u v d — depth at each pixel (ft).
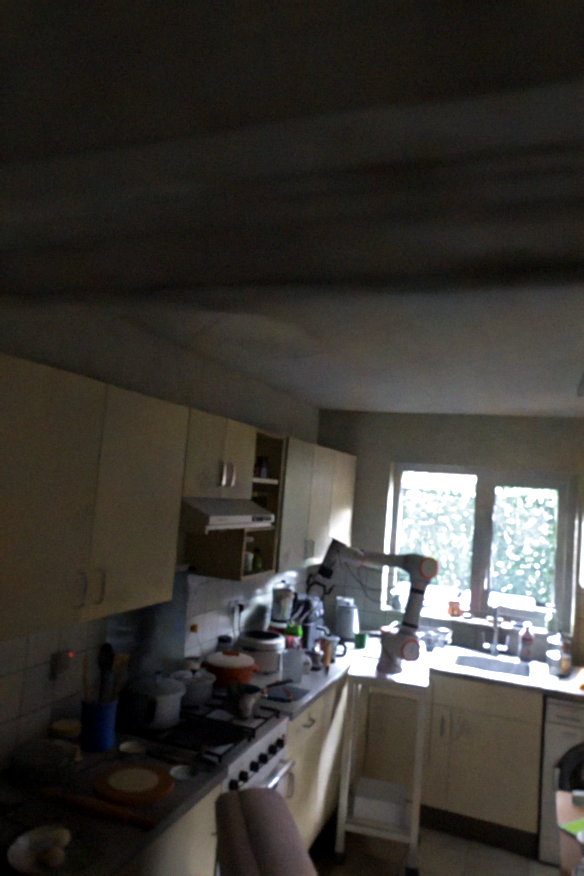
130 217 1.326
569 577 13.333
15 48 1.568
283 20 1.296
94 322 7.549
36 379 5.306
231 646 10.530
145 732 7.891
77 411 5.791
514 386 10.386
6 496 5.064
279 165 1.204
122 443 6.435
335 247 1.268
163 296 1.621
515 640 13.223
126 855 5.254
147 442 6.844
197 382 9.859
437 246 1.223
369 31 1.223
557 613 13.357
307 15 1.277
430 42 1.176
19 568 5.226
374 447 14.739
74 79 1.487
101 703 7.408
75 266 1.515
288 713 8.850
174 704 7.840
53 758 6.298
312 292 1.472
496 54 1.128
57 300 1.747
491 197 1.066
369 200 1.138
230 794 5.731
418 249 1.245
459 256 1.264
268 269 1.427
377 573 14.410
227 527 7.926
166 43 1.399
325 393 12.712
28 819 5.616
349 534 14.430
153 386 8.751
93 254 1.422
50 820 5.627
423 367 9.468
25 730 6.815
